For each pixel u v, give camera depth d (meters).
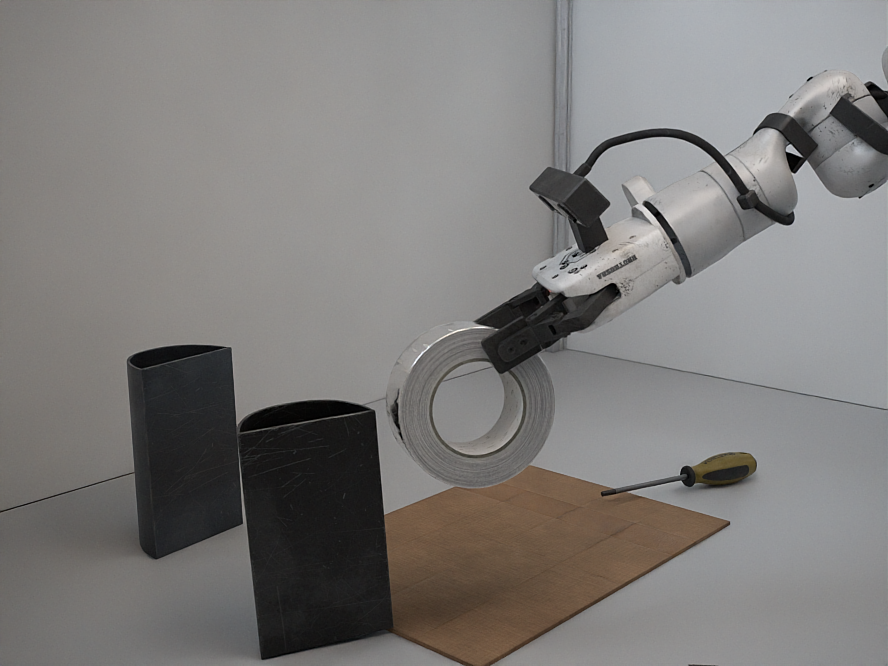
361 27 1.588
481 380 1.831
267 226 1.517
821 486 1.353
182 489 1.177
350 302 1.650
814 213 1.680
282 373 1.574
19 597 1.080
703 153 1.786
